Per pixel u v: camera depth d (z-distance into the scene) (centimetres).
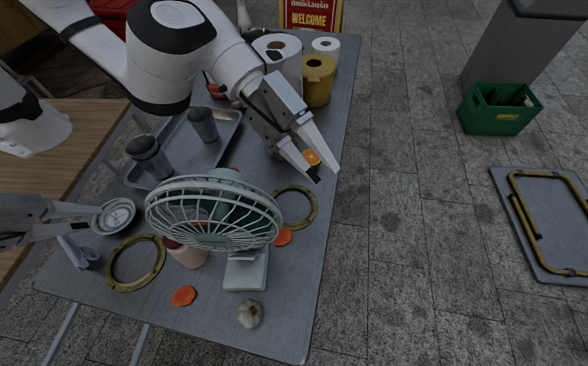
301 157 45.9
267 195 31.1
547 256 121.0
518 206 134.6
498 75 174.7
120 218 57.7
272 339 43.7
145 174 66.0
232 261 49.2
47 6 33.7
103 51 37.8
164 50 31.4
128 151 57.2
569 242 124.7
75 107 84.7
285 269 50.6
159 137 70.9
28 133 68.8
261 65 39.3
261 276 47.3
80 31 36.5
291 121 39.1
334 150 68.9
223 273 50.5
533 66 164.9
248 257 46.0
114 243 55.1
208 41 35.3
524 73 169.7
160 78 35.0
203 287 49.1
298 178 63.7
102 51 37.8
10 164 70.5
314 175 45.7
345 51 99.1
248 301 44.3
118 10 187.9
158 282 49.9
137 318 46.3
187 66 34.9
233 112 75.8
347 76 89.1
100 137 75.7
